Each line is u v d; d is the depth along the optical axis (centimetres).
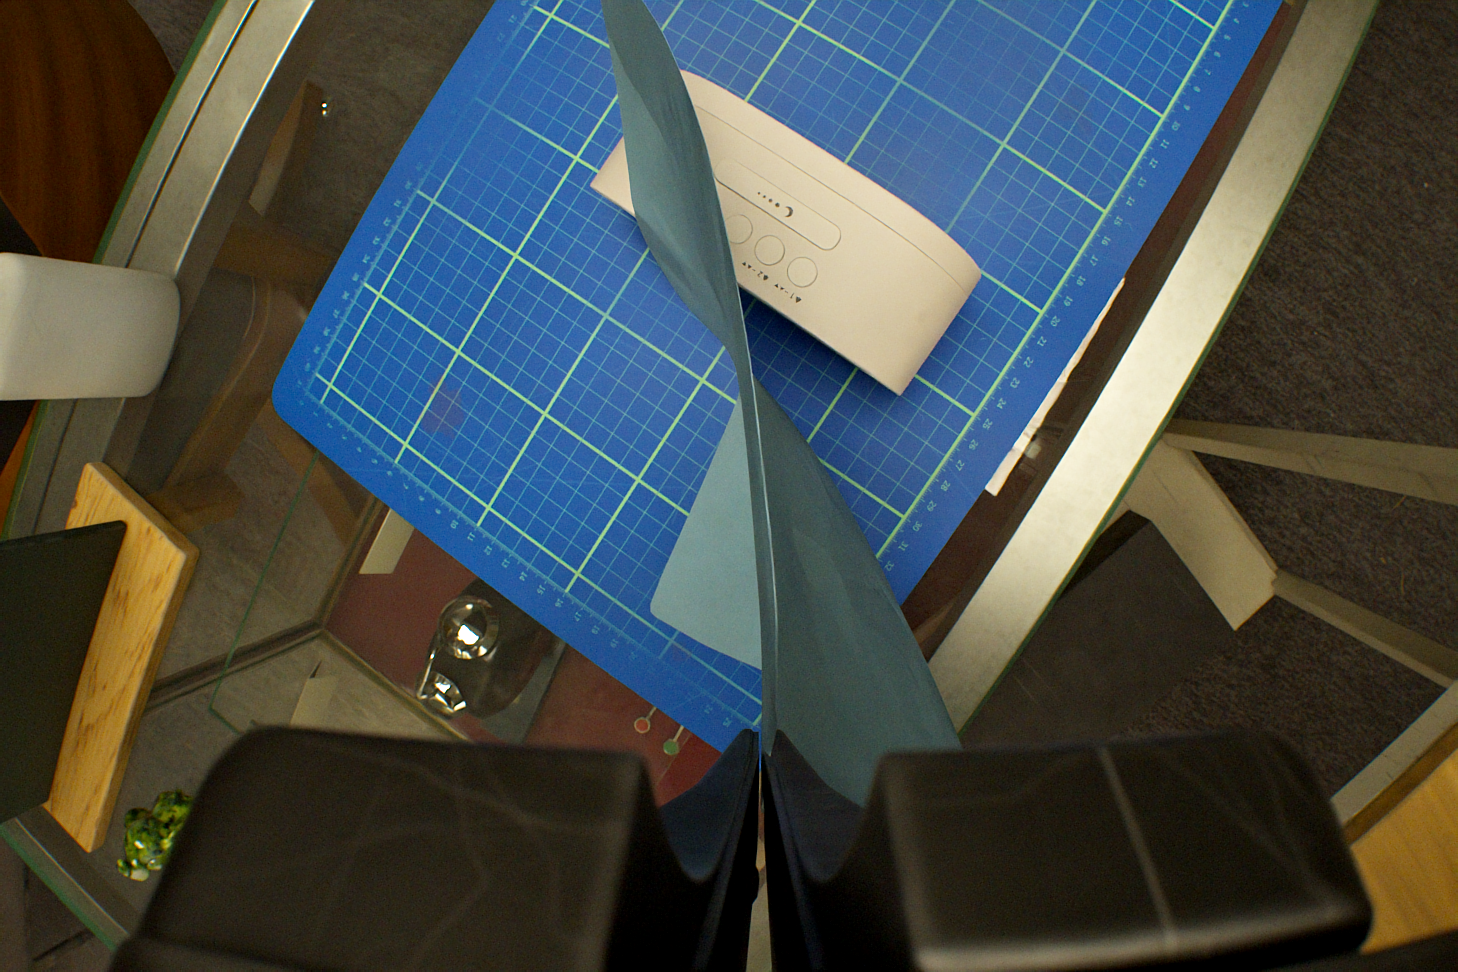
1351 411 116.8
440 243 39.0
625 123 26.6
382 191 39.4
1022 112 34.1
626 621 38.4
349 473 40.5
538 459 38.7
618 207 37.4
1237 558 107.9
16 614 36.2
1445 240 111.7
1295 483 119.2
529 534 39.0
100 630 43.0
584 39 37.2
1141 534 100.8
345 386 40.3
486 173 38.4
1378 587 117.0
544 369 38.4
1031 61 33.8
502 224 38.4
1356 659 118.2
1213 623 99.6
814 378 36.3
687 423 37.4
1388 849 29.4
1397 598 116.4
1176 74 32.7
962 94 34.5
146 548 41.9
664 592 37.5
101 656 43.1
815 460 30.6
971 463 35.3
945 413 35.4
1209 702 123.3
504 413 38.8
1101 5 33.1
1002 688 104.9
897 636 27.9
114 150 59.3
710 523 37.3
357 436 40.3
